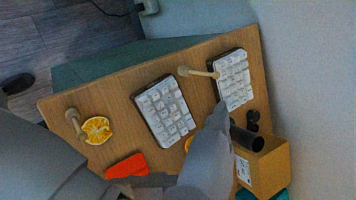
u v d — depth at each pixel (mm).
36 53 1025
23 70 1012
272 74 559
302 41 459
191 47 436
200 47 444
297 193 657
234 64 462
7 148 168
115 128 389
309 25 434
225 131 289
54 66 992
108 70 503
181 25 819
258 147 408
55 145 187
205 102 475
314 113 503
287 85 535
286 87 539
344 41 393
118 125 391
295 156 605
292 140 591
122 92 383
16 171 164
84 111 359
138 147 417
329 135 493
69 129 353
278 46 512
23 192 161
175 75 428
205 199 196
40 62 1040
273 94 582
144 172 422
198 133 261
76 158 191
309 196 619
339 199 538
